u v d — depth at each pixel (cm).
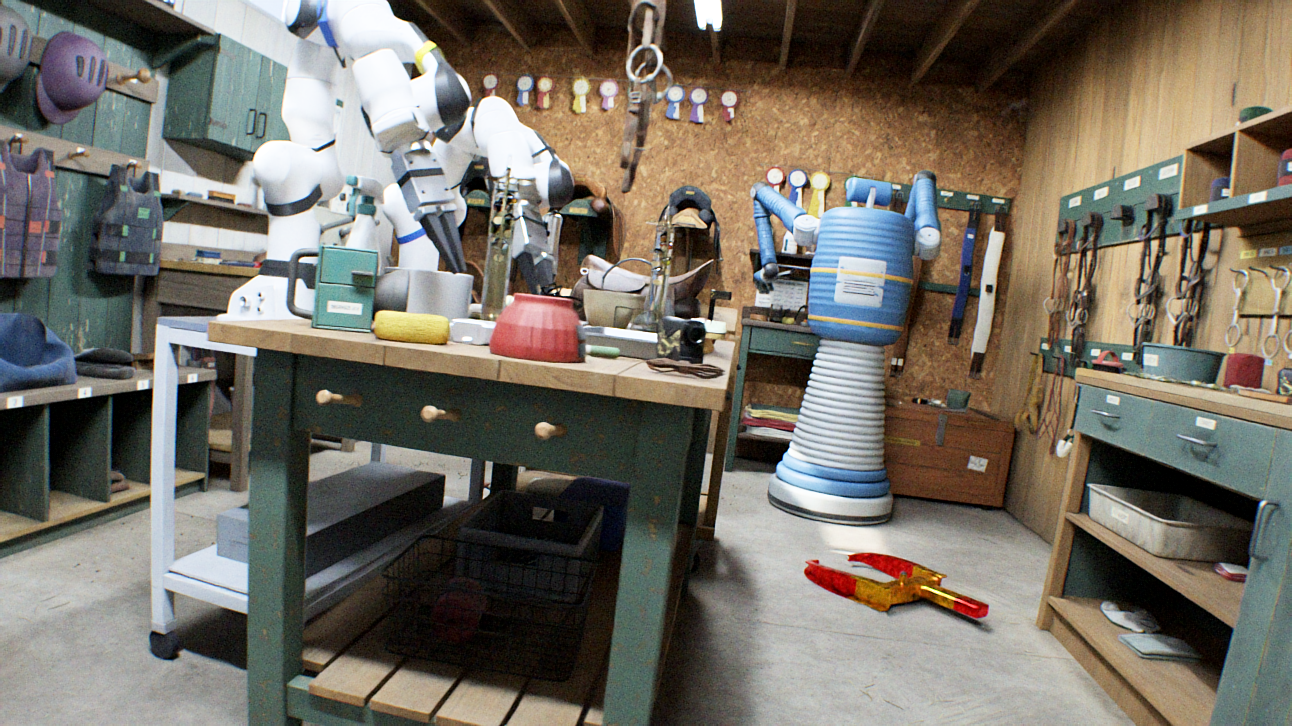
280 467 114.3
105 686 141.7
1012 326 437.6
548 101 477.1
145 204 259.7
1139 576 233.6
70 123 233.3
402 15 464.2
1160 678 176.2
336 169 164.5
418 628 143.8
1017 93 442.4
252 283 158.6
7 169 201.3
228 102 285.8
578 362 108.3
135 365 253.1
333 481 204.9
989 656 213.8
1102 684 195.6
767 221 405.4
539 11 455.1
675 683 182.8
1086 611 223.1
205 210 315.1
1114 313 309.0
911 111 451.9
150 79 264.2
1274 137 191.6
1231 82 231.5
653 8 132.9
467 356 102.0
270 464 114.6
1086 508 234.5
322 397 102.2
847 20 409.7
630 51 137.8
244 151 305.5
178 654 160.3
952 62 445.6
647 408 105.8
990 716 177.3
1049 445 362.7
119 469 254.1
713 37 418.2
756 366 478.1
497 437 110.1
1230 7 233.2
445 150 201.4
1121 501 204.5
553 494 270.9
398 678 123.9
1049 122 403.8
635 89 135.3
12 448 201.1
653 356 127.2
